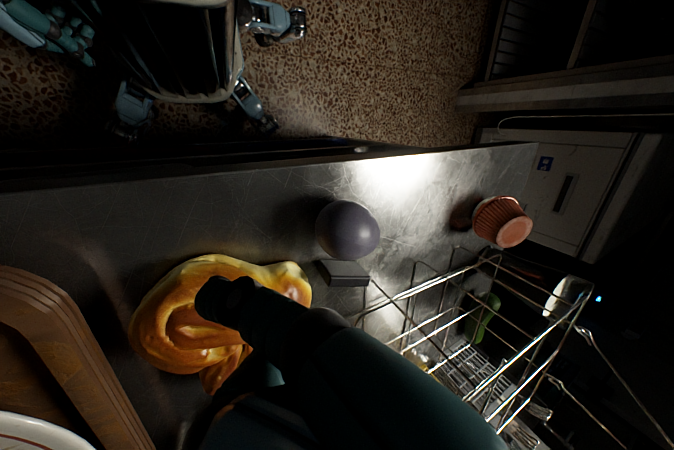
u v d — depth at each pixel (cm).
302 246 24.4
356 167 24.2
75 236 15.3
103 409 16.5
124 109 56.7
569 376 157.6
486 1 128.0
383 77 114.1
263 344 5.3
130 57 40.7
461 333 55.9
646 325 265.0
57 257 15.3
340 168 23.3
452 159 31.3
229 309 6.3
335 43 97.8
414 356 47.6
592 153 109.8
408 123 131.7
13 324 12.5
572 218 120.7
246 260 21.9
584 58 101.4
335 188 23.9
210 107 84.8
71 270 15.9
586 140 110.8
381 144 71.4
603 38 103.2
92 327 17.7
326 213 20.5
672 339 248.1
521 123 187.6
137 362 20.3
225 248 20.5
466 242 41.3
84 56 29.3
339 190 24.2
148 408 22.4
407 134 134.2
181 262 19.1
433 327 47.1
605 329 260.2
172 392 23.1
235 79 61.4
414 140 138.4
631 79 82.6
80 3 26.4
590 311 269.8
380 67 111.5
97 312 17.5
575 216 119.5
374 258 30.7
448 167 31.5
